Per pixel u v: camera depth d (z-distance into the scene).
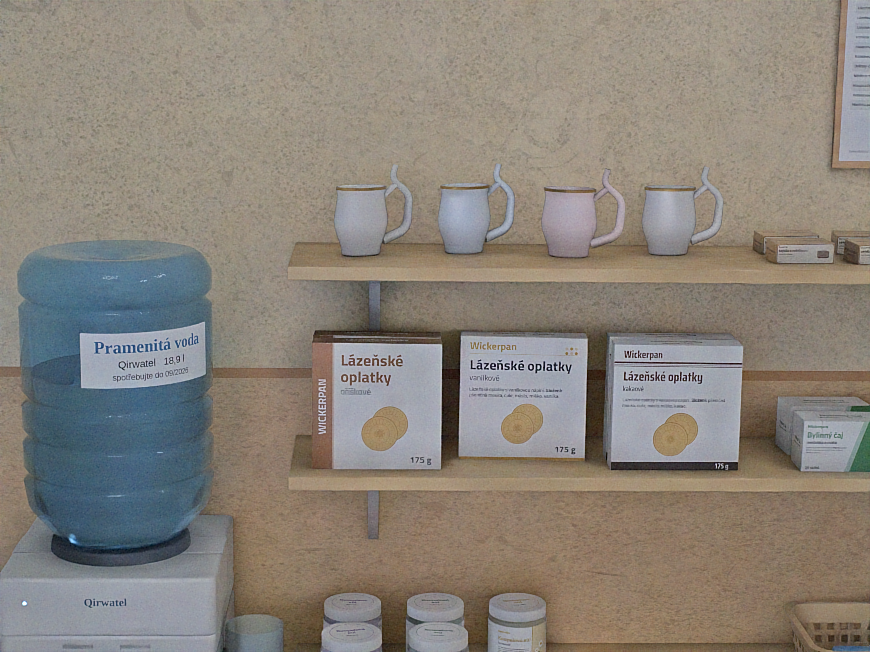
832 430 2.422
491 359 2.445
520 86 2.521
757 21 2.515
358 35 2.499
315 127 2.522
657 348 2.395
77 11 2.478
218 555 2.403
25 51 2.487
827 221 2.575
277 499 2.628
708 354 2.399
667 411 2.413
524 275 2.327
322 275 2.318
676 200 2.437
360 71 2.509
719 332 2.602
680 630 2.691
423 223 2.554
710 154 2.550
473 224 2.433
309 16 2.491
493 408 2.458
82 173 2.523
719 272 2.336
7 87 2.495
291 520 2.635
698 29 2.514
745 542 2.667
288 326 2.577
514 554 2.658
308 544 2.643
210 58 2.498
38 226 2.536
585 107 2.530
